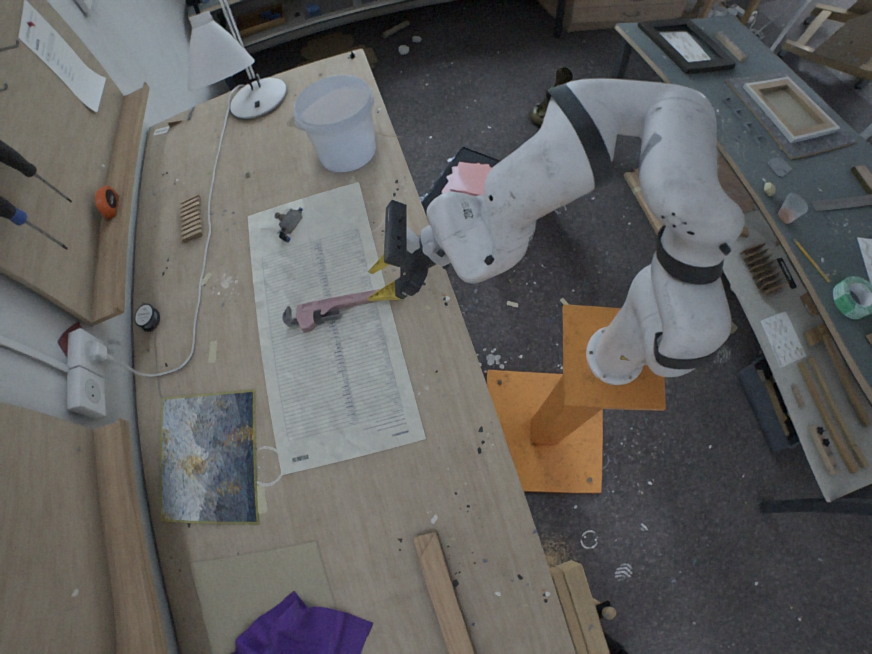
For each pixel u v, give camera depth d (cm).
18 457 54.2
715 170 38.3
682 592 147.2
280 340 99.8
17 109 70.5
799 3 283.5
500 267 62.8
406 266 82.8
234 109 128.9
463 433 90.1
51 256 73.0
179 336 102.2
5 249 61.4
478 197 72.8
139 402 96.5
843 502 112.7
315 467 89.2
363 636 75.8
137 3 138.8
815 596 140.2
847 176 120.8
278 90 130.0
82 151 89.0
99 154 96.9
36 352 66.0
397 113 245.9
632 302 69.1
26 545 51.3
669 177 37.9
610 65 256.2
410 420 91.6
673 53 142.5
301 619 73.9
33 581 50.7
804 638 135.6
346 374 96.0
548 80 251.1
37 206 70.9
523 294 199.2
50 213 74.5
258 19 235.0
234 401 95.1
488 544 81.7
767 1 287.4
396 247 74.9
